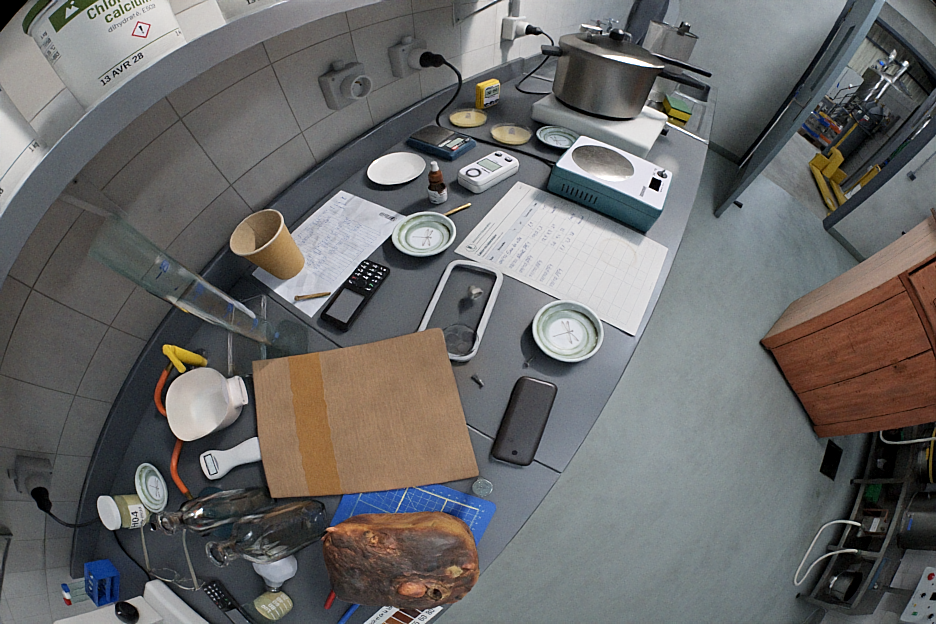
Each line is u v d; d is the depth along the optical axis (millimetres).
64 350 199
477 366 420
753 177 1293
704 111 764
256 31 108
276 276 448
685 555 998
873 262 758
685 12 1041
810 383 1126
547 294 461
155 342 350
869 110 1215
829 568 710
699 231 1659
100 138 74
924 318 436
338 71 340
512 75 721
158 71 76
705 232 1660
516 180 548
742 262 1592
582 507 1115
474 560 265
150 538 276
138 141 185
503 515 348
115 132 81
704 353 1368
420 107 560
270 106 317
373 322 439
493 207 521
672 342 1386
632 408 1271
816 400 1111
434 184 474
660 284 474
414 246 477
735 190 1468
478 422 393
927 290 393
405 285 462
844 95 3037
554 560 1025
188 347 416
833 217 1706
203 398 382
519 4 466
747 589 863
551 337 427
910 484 545
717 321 1434
